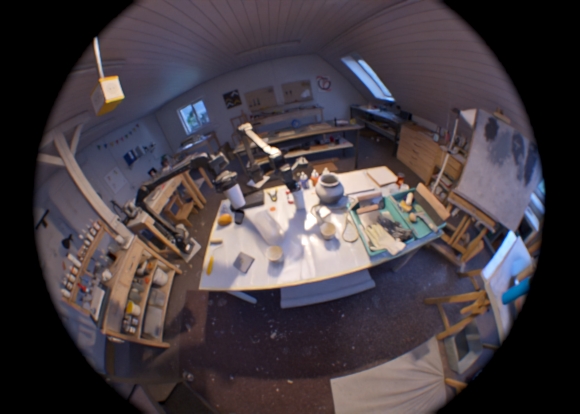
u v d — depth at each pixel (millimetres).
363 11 525
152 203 1331
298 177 2583
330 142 2380
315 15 755
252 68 2761
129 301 732
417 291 892
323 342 842
